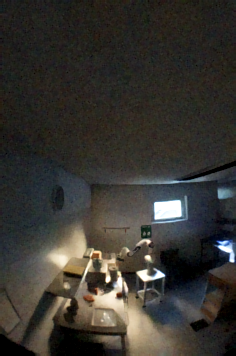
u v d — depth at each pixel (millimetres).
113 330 465
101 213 3121
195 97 384
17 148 675
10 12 88
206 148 849
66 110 446
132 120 530
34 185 867
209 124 542
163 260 2827
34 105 394
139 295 1657
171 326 783
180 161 1178
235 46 185
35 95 348
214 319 599
